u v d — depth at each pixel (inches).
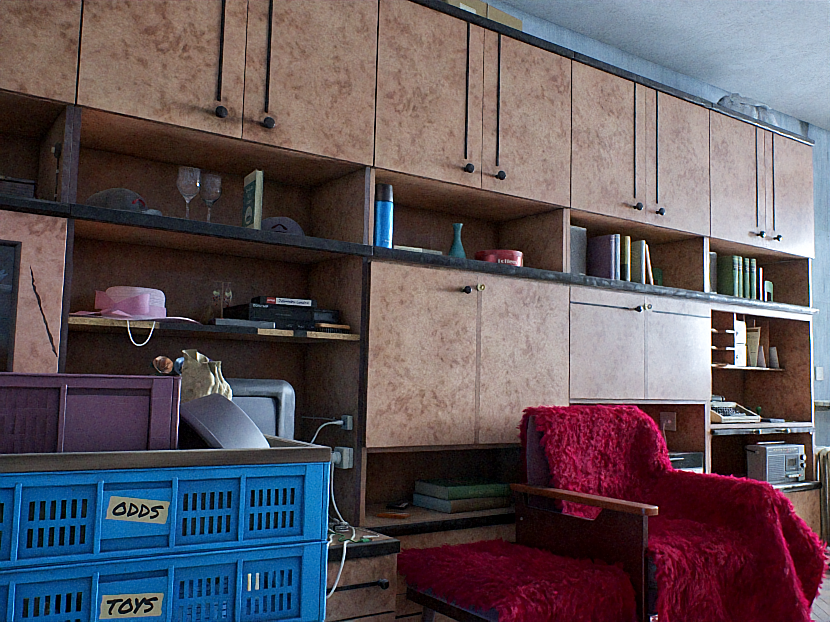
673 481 108.94
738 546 95.06
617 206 125.05
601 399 121.45
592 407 112.99
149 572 44.14
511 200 115.20
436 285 103.29
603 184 123.42
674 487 107.84
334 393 101.40
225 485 46.71
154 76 83.27
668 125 133.87
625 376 123.80
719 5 135.00
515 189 112.47
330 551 82.64
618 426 111.88
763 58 156.18
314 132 94.05
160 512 44.46
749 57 155.88
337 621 83.53
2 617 40.28
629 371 124.42
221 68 87.56
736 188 144.51
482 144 109.35
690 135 137.31
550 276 114.72
